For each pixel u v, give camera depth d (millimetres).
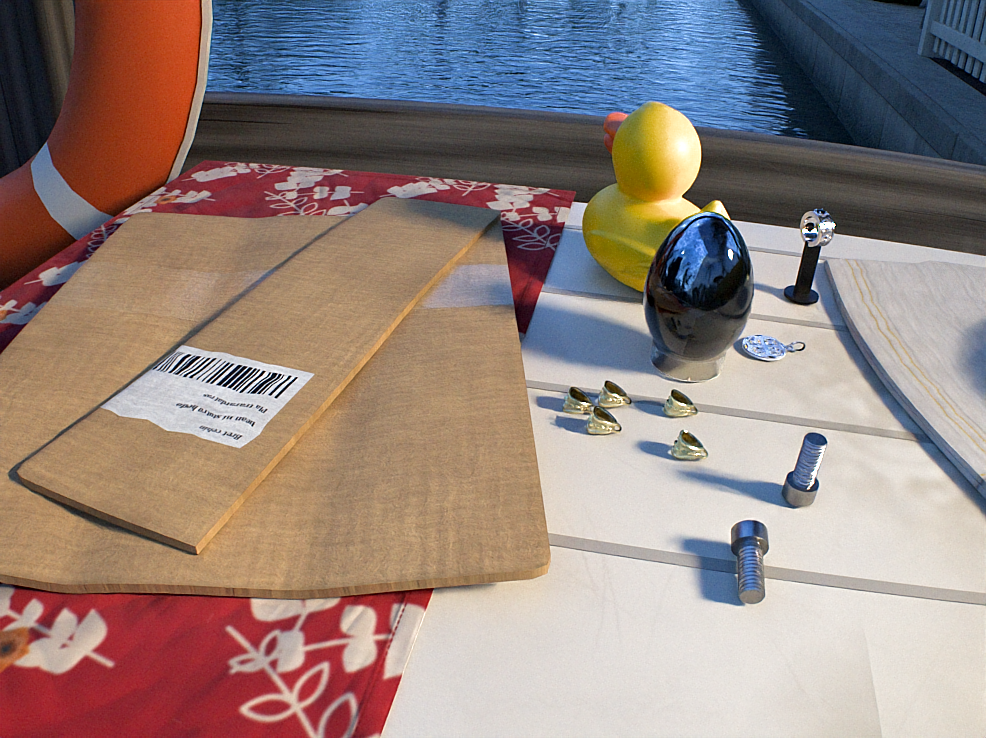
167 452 256
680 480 271
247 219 444
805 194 645
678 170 357
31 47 638
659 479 271
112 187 565
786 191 647
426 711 192
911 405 304
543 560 219
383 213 445
